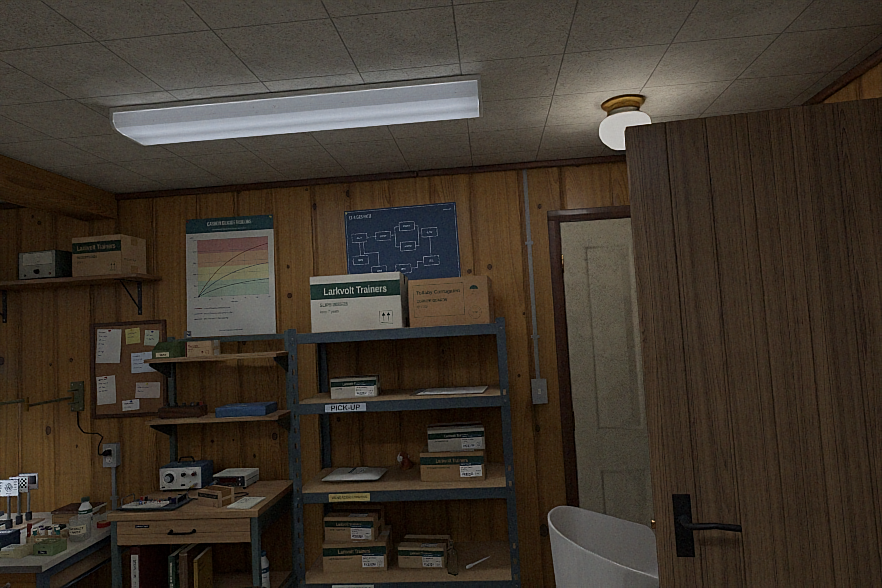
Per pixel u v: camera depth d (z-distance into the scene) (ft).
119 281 9.286
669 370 4.635
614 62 5.673
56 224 9.682
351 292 7.914
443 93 5.796
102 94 5.763
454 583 7.335
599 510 8.619
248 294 9.293
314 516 8.980
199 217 9.470
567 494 8.624
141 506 7.613
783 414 4.457
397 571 7.719
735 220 4.603
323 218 9.272
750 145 4.615
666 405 4.624
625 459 8.634
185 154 7.744
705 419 4.563
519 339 8.877
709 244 4.631
